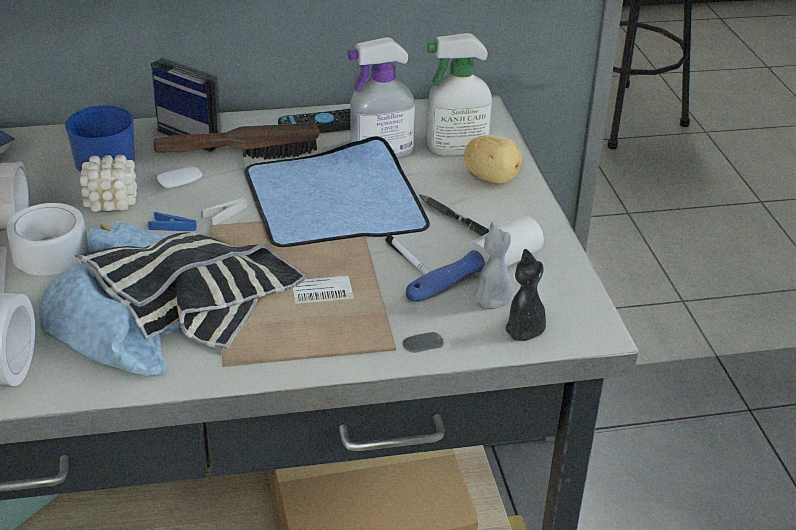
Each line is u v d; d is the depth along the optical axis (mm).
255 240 1602
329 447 1478
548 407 1510
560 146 2076
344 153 1783
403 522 1847
